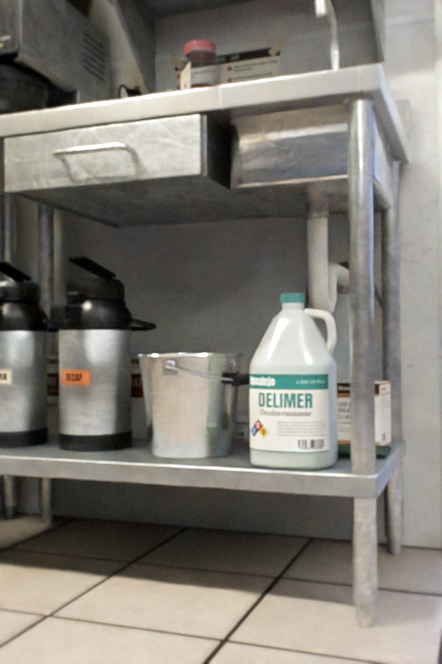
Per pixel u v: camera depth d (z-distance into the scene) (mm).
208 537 1667
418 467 1574
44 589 1322
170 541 1636
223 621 1162
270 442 1183
